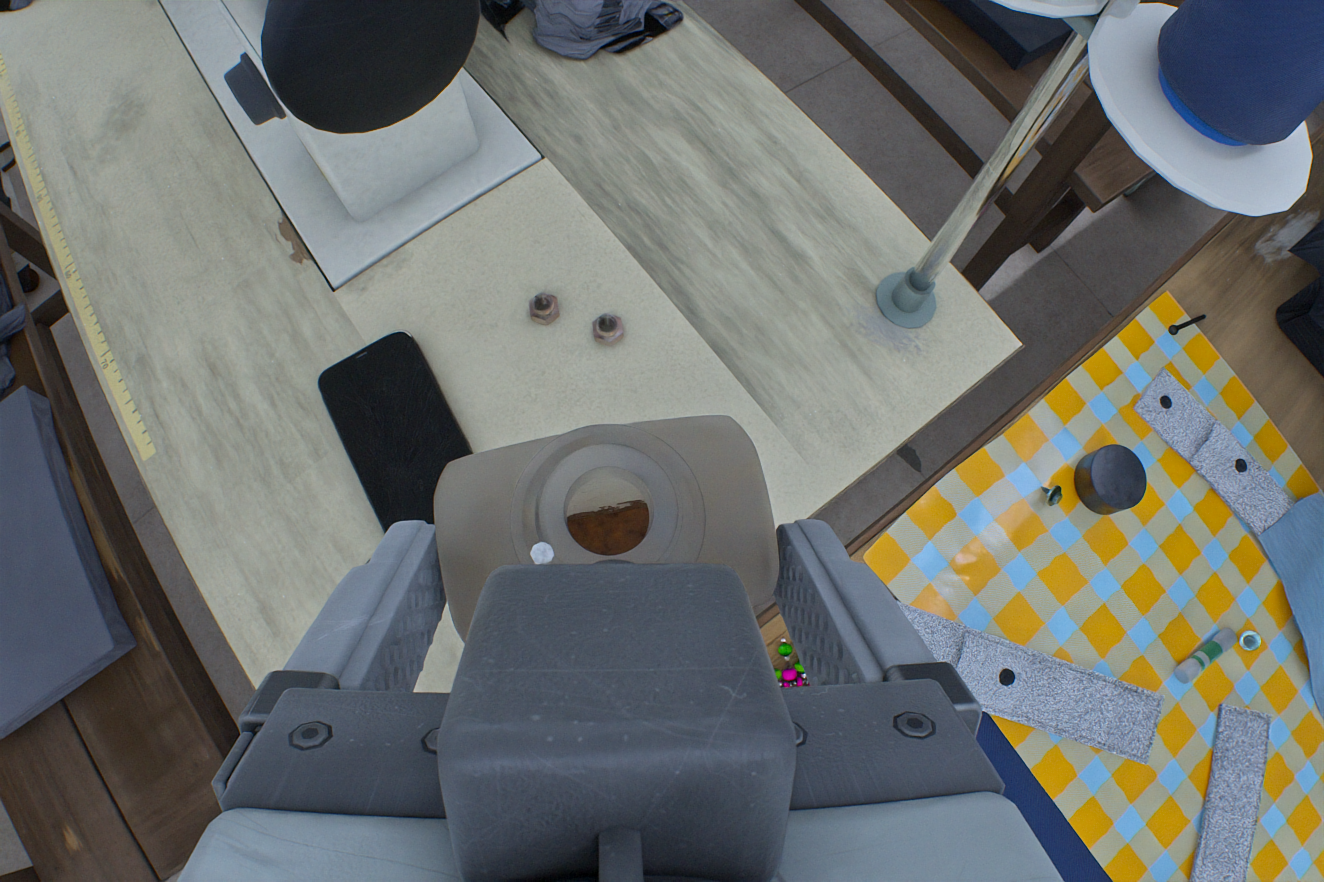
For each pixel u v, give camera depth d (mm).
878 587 122
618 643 59
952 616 448
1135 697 430
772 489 464
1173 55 211
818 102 1441
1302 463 487
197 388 463
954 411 1287
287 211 496
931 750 72
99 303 476
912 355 491
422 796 64
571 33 536
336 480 453
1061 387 490
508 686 53
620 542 274
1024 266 1369
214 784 71
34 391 761
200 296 480
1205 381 499
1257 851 415
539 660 56
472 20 310
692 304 493
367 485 444
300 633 429
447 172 508
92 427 1207
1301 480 484
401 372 462
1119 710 423
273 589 434
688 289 495
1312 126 1544
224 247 490
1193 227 1425
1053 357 1324
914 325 495
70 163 506
